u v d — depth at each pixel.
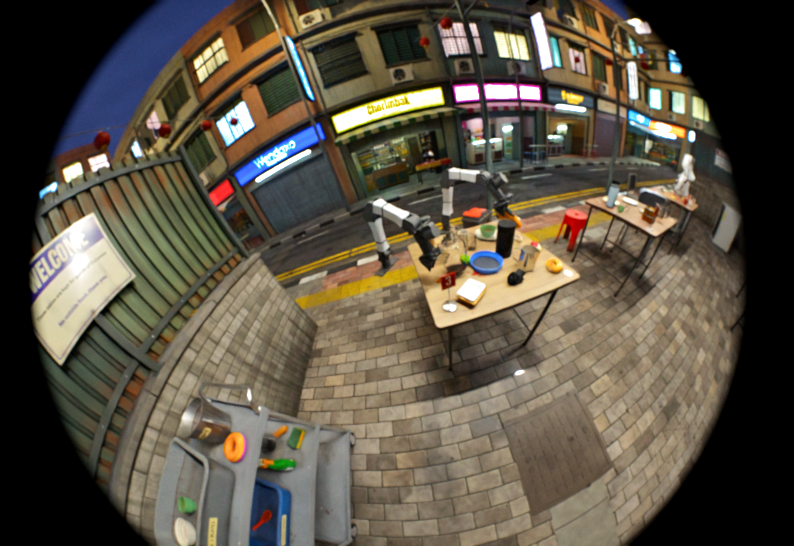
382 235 0.919
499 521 0.334
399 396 1.097
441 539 0.341
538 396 0.779
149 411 0.241
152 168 0.446
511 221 0.755
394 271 2.309
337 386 1.273
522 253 0.691
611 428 0.386
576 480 0.308
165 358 0.447
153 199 0.491
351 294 2.192
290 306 1.535
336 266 2.927
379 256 1.003
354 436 0.913
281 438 0.612
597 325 0.884
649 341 0.522
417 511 0.503
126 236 0.338
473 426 0.806
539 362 0.933
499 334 1.215
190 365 0.537
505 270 0.768
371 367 1.341
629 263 1.048
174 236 0.636
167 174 0.560
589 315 0.974
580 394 0.647
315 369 1.452
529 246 0.701
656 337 0.490
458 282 0.810
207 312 0.717
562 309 1.133
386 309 1.816
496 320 1.318
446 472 0.647
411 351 1.357
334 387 1.270
